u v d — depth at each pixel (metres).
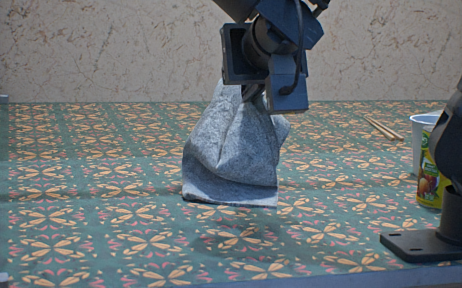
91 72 1.683
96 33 1.668
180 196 1.027
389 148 1.366
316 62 1.823
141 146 1.301
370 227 0.934
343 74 1.849
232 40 0.933
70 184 1.060
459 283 0.830
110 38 1.678
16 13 1.614
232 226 0.916
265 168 1.024
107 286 0.730
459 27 1.906
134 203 0.988
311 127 1.522
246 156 1.009
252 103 1.025
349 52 1.840
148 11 1.688
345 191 1.084
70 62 1.666
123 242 0.848
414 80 1.905
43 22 1.632
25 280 0.736
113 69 1.695
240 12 0.831
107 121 1.495
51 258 0.793
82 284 0.732
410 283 0.811
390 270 0.802
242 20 0.841
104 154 1.235
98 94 1.698
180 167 1.175
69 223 0.902
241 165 1.007
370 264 0.814
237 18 0.840
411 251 0.828
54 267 0.770
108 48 1.682
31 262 0.780
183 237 0.871
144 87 1.723
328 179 1.143
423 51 1.894
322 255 0.834
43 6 1.625
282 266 0.798
